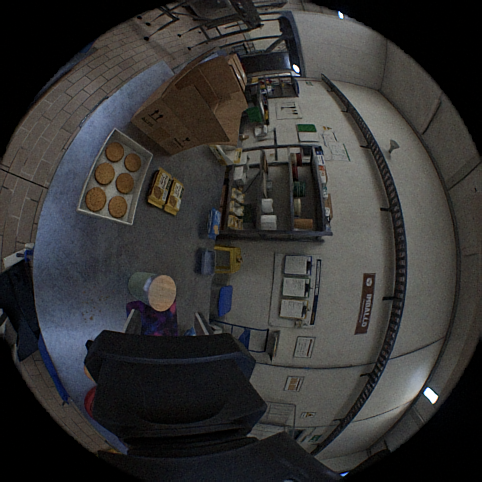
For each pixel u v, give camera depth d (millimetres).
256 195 1968
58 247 124
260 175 1555
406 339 895
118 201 250
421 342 709
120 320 256
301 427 1031
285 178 1874
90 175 170
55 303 103
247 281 1825
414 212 1132
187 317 527
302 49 1053
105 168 197
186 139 332
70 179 128
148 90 209
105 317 217
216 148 611
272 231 1419
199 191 582
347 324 1339
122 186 252
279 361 1513
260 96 1720
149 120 234
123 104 168
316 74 1852
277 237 1793
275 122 2093
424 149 898
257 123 2211
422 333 754
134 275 298
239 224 1747
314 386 1264
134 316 103
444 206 765
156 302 266
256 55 1955
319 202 1476
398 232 1138
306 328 1502
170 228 444
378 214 1385
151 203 347
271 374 1500
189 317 539
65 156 97
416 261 1065
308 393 1257
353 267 1437
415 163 1081
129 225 298
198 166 552
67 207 137
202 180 593
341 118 1684
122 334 61
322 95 1873
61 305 116
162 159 366
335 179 1644
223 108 385
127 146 237
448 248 708
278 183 1895
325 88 1872
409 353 759
